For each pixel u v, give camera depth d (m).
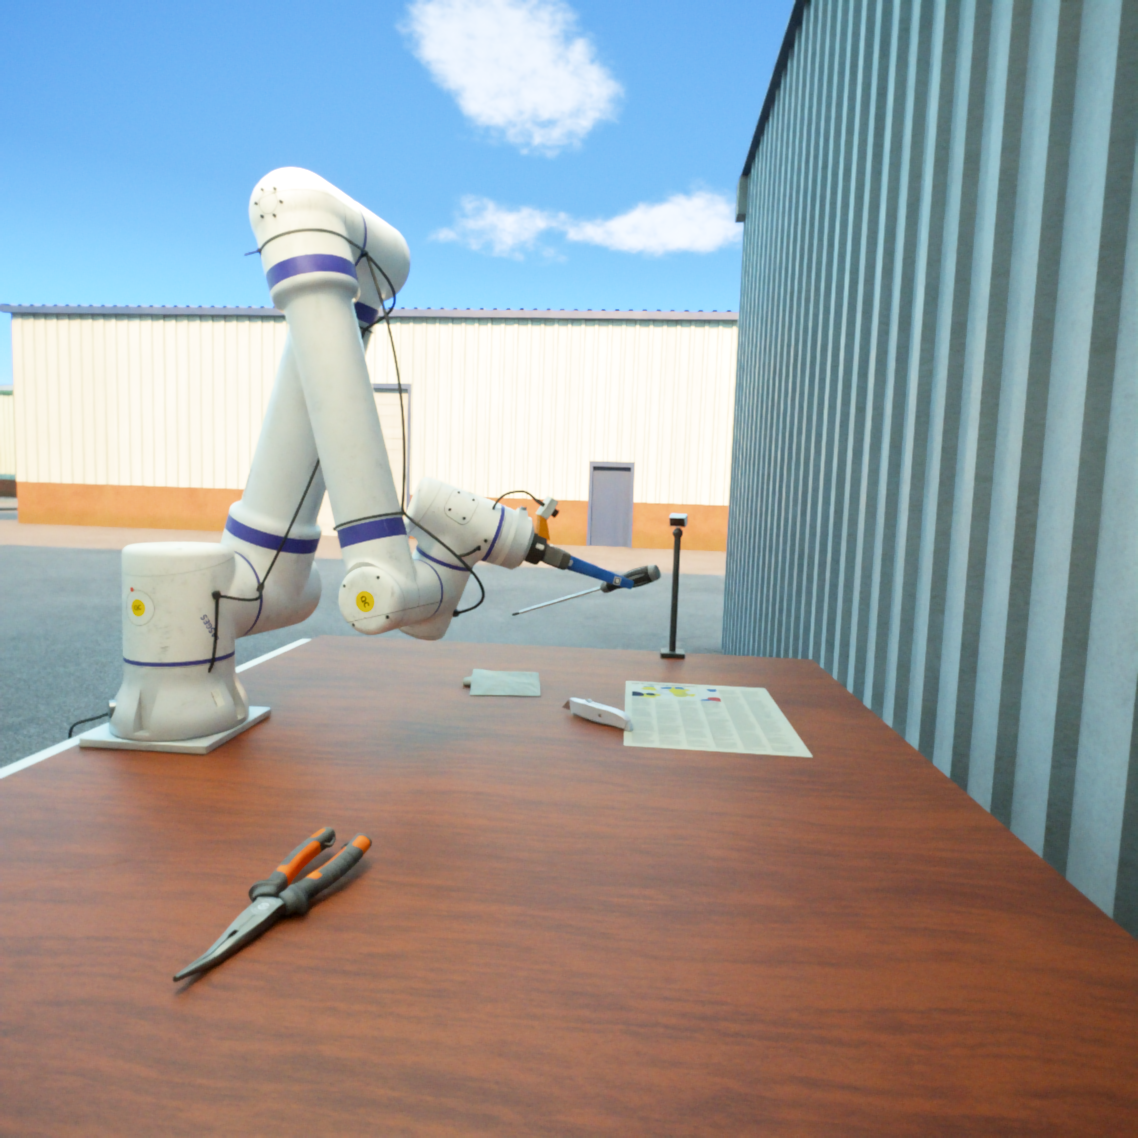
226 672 1.158
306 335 1.037
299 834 0.838
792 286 3.950
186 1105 0.467
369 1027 0.541
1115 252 1.231
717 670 1.724
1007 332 1.612
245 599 1.145
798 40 4.035
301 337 1.041
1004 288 1.619
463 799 0.949
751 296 5.504
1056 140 1.411
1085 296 1.276
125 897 0.699
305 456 1.228
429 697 1.416
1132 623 1.120
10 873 0.735
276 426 1.213
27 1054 0.504
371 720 1.262
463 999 0.574
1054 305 1.425
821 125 3.362
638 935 0.666
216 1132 0.449
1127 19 1.207
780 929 0.683
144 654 1.090
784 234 4.304
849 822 0.919
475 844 0.828
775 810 0.947
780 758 1.142
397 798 0.945
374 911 0.690
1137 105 1.204
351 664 1.662
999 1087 0.504
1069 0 1.388
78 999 0.560
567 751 1.141
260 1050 0.515
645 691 1.512
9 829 0.827
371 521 1.037
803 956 0.643
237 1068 0.498
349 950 0.630
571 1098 0.483
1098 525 1.262
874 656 2.314
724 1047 0.533
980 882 0.781
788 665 1.803
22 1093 0.472
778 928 0.684
